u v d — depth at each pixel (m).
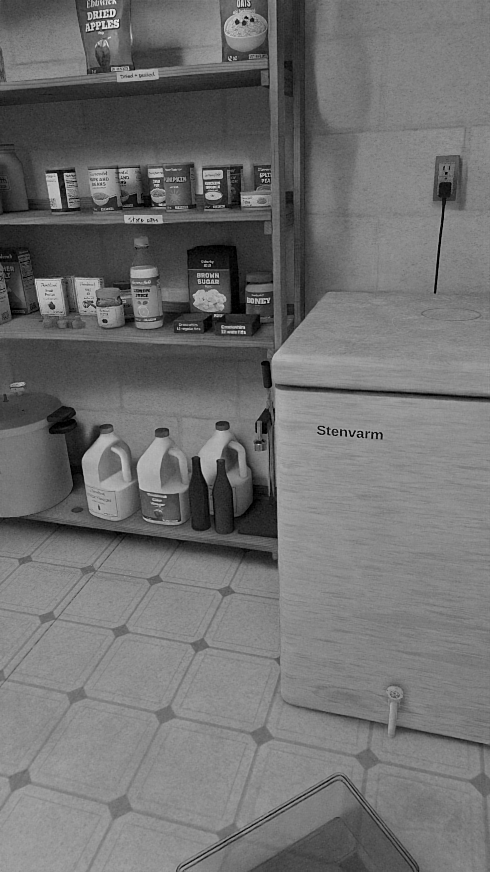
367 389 1.041
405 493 1.094
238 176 1.559
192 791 1.239
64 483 2.040
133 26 1.596
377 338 1.128
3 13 1.676
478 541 1.091
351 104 1.526
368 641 1.246
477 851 1.111
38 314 1.908
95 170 1.524
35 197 1.863
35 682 1.520
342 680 1.306
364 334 1.157
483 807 1.185
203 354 1.908
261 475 2.020
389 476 1.090
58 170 1.556
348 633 1.253
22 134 1.792
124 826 1.179
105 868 1.109
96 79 1.388
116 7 1.407
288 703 1.431
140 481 1.852
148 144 1.704
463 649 1.190
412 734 1.341
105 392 2.065
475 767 1.263
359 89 1.509
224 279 1.676
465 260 1.592
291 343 1.120
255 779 1.258
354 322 1.245
